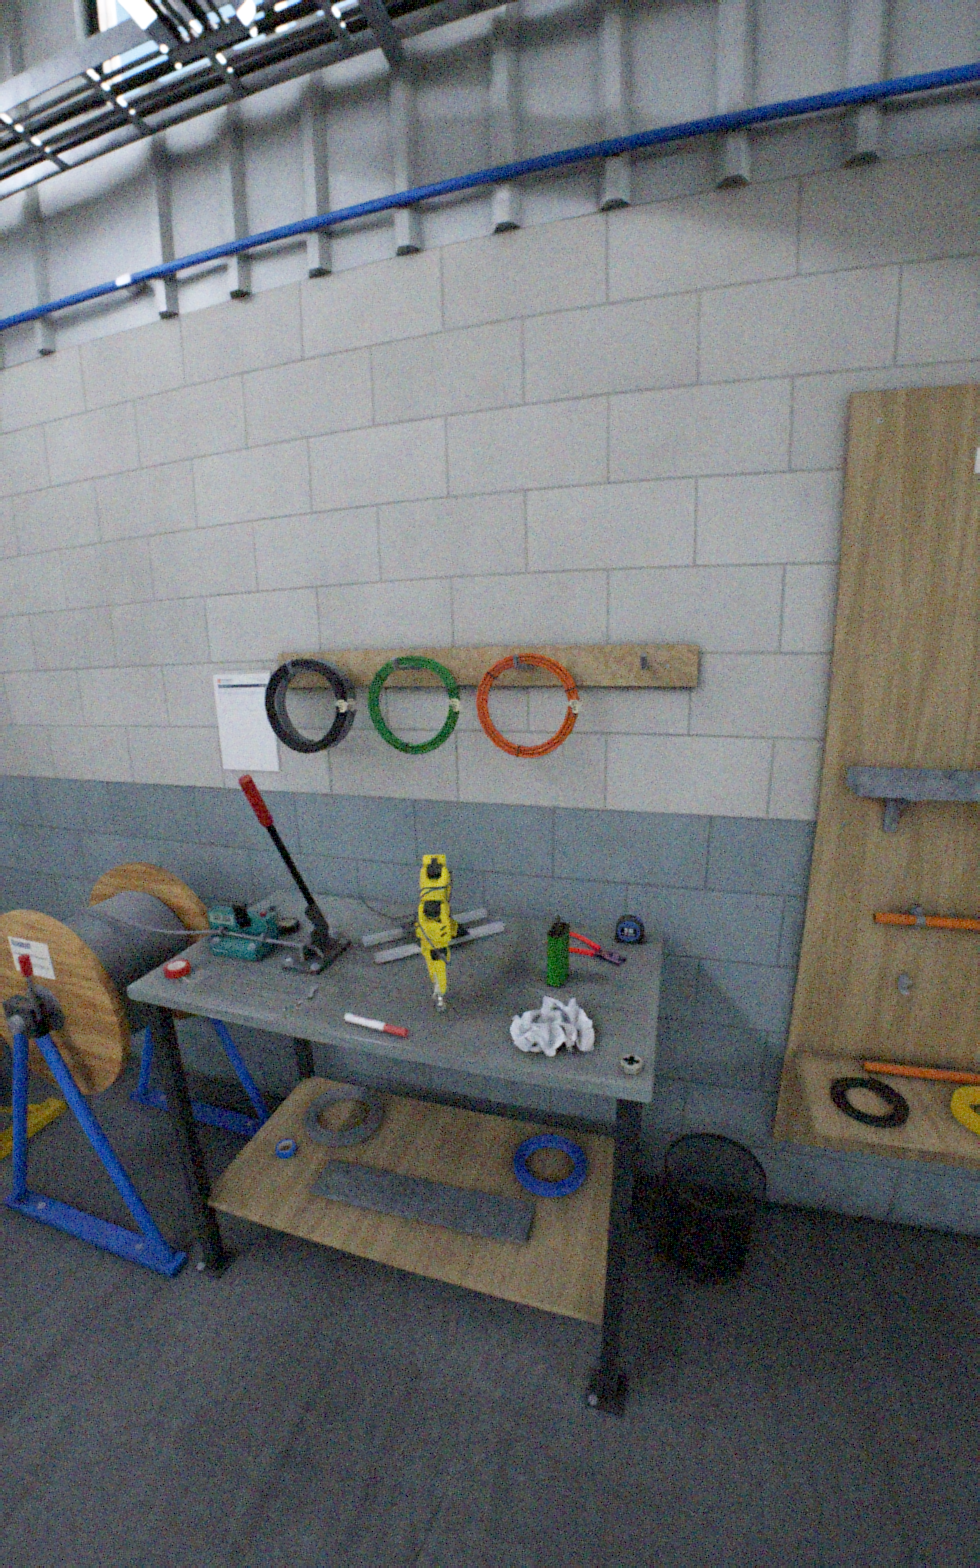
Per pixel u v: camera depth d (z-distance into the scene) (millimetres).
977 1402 1171
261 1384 1267
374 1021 1172
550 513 1438
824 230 1139
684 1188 1651
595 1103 1792
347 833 1821
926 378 1150
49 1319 1390
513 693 1572
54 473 1842
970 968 1374
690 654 1403
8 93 1273
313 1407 1224
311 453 1576
